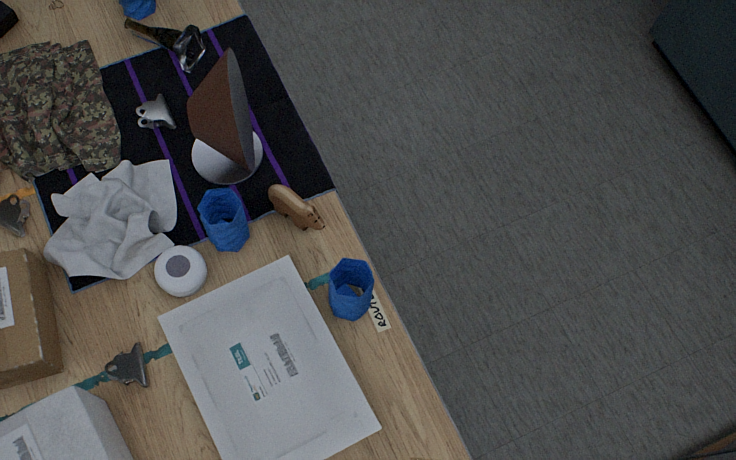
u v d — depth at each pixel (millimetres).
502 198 2141
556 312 2018
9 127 1180
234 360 1015
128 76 1255
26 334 1000
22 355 990
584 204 2137
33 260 1070
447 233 2099
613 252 2084
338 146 2197
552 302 2029
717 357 1978
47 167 1187
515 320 2009
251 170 1098
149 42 1282
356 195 2139
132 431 1044
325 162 2177
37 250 1141
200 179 1187
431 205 2130
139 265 1129
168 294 1117
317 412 998
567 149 2202
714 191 2157
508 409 1922
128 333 1095
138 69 1261
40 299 1048
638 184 2162
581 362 1969
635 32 2358
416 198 2138
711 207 2138
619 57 2322
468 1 2394
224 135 1025
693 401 1935
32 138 1204
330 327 1102
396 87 2273
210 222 1123
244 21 1296
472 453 1881
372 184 2153
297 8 2377
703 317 2018
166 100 1239
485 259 2072
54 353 1044
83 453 896
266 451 988
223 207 1117
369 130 2217
